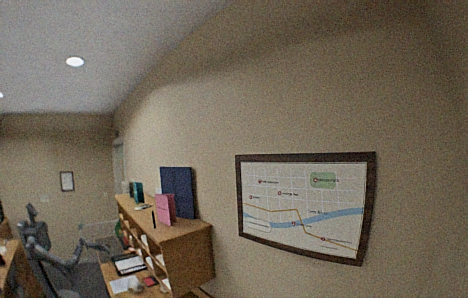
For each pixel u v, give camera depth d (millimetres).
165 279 773
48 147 1876
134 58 1120
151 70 1367
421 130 281
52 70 868
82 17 533
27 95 1026
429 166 265
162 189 954
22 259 705
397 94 322
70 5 410
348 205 414
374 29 333
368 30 347
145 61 1202
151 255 773
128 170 1925
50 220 1765
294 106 539
